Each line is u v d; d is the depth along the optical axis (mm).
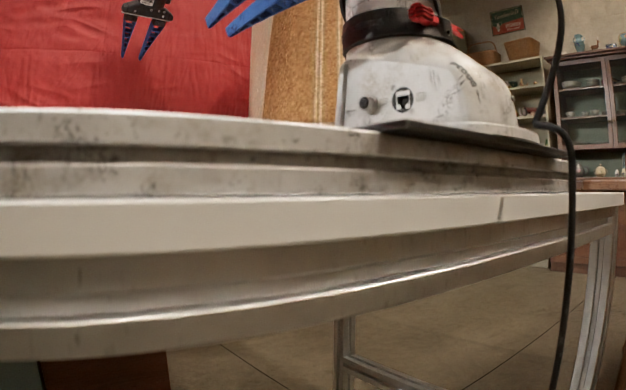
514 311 2332
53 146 166
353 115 414
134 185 184
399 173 281
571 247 286
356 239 257
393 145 278
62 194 163
